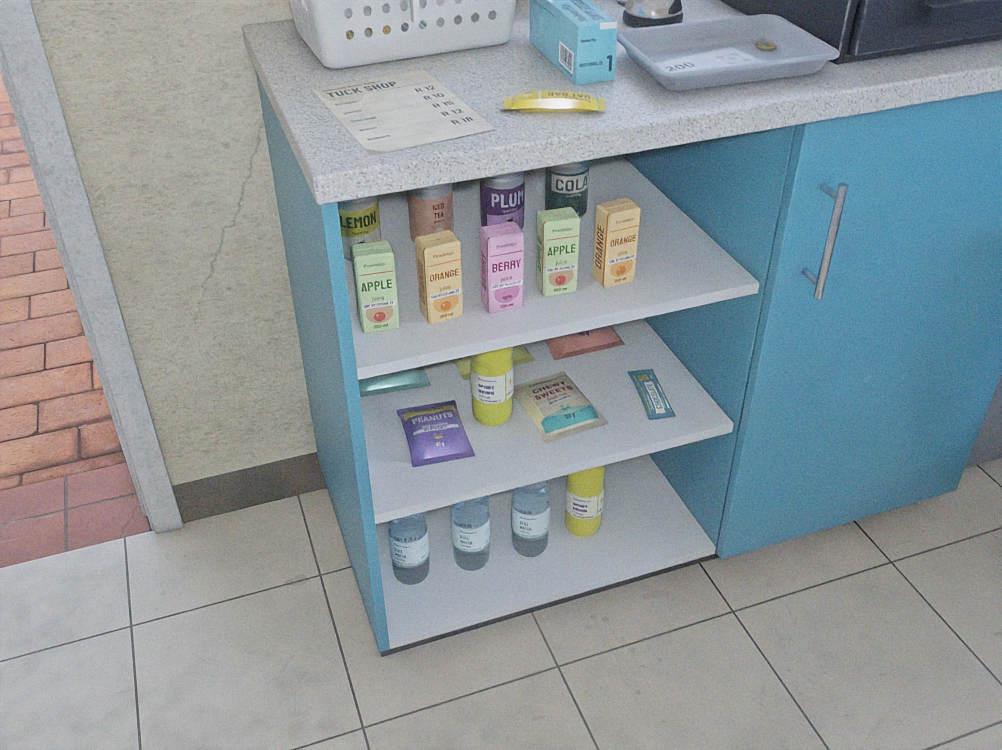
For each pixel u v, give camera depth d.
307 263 1.325
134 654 1.641
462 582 1.631
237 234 1.575
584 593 1.723
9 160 3.183
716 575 1.766
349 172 1.012
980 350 1.591
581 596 1.725
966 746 1.494
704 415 1.548
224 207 1.542
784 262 1.327
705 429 1.521
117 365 1.622
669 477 1.811
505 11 1.279
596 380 1.623
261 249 1.605
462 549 1.616
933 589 1.737
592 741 1.505
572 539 1.706
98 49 1.348
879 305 1.444
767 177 1.303
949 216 1.385
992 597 1.722
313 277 1.292
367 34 1.342
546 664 1.618
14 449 2.056
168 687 1.589
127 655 1.639
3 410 2.160
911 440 1.672
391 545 1.583
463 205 1.566
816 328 1.425
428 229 1.421
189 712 1.552
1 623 1.695
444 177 1.052
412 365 1.248
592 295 1.351
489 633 1.668
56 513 1.905
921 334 1.516
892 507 1.773
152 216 1.510
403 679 1.597
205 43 1.391
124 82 1.384
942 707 1.548
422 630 1.554
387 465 1.462
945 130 1.288
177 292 1.598
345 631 1.674
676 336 1.659
